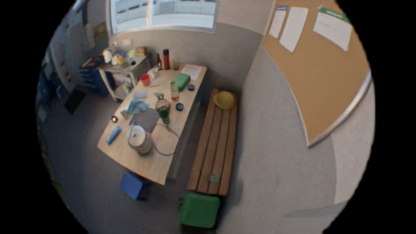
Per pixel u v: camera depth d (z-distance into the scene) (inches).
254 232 9.37
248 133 34.91
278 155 16.22
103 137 24.88
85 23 22.91
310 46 9.59
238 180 29.40
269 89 26.42
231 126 48.18
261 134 25.74
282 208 8.50
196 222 22.46
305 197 6.00
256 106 33.65
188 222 22.20
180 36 42.94
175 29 40.82
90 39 36.59
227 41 41.36
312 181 6.45
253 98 37.94
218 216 29.59
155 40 45.47
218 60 49.83
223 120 49.65
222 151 40.76
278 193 11.45
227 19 33.33
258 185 18.27
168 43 46.47
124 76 43.29
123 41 44.05
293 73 15.34
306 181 7.45
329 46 5.35
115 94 63.14
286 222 4.24
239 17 31.39
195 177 33.60
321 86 8.37
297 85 14.07
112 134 24.83
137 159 24.00
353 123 2.83
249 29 34.43
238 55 45.39
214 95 58.29
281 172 13.46
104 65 42.69
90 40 37.16
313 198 4.66
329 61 6.17
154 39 45.02
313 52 9.19
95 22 28.44
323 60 7.34
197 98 73.39
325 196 3.08
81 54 43.89
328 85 7.00
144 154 25.30
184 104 37.35
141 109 33.73
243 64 48.29
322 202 2.91
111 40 44.03
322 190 4.09
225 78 57.06
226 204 29.11
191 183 32.06
